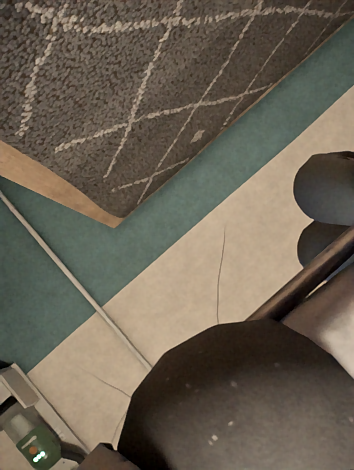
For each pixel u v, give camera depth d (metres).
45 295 2.016
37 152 0.991
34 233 2.014
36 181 1.163
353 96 1.979
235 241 1.979
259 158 1.990
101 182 1.382
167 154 1.604
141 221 2.008
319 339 0.052
